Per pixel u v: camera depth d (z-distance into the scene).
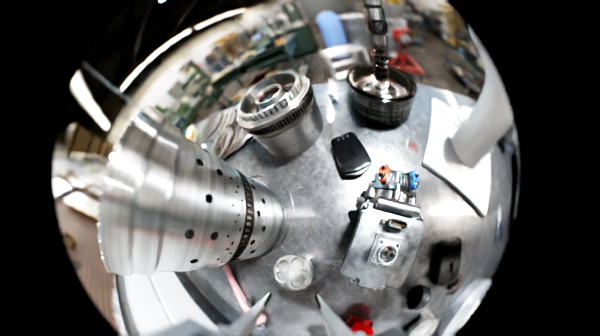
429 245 0.153
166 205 0.094
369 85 0.321
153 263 0.070
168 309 0.158
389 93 0.277
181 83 3.771
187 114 4.021
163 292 0.223
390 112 0.263
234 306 0.287
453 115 0.167
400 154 0.268
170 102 3.621
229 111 0.758
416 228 0.115
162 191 0.091
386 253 0.119
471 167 0.111
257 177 0.450
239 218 0.193
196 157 0.156
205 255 0.137
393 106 0.239
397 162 0.267
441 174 0.179
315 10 3.729
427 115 0.245
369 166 0.282
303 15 4.270
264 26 4.860
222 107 3.234
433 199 0.186
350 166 0.294
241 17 4.532
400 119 0.274
